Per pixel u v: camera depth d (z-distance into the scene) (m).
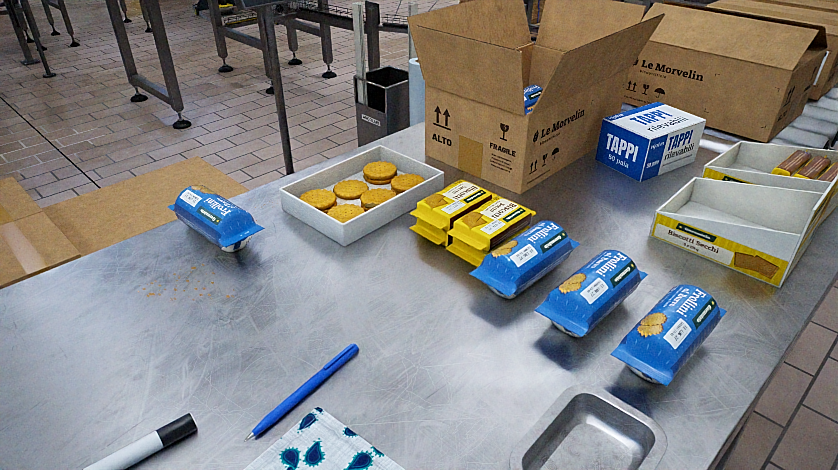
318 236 0.784
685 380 0.573
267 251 0.755
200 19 5.212
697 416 0.537
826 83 1.206
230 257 0.744
